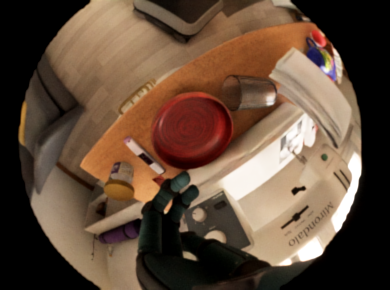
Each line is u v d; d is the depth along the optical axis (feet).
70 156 2.913
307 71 0.489
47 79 1.061
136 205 1.646
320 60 0.449
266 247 0.402
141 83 2.542
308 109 0.563
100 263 1.833
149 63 2.327
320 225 0.267
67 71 1.644
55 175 2.457
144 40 1.978
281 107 0.825
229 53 0.577
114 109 2.683
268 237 0.438
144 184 1.014
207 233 0.608
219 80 0.667
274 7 1.544
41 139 0.851
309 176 0.543
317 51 0.424
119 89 2.455
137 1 0.975
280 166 0.974
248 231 0.523
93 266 1.478
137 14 1.427
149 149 0.820
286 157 0.913
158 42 2.091
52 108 1.206
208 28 2.095
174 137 0.765
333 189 0.321
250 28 2.169
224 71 0.639
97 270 1.452
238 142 0.876
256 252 0.412
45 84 1.020
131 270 1.740
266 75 0.705
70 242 1.486
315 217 0.325
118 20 1.464
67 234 1.611
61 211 1.973
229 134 0.706
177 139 0.780
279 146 0.759
